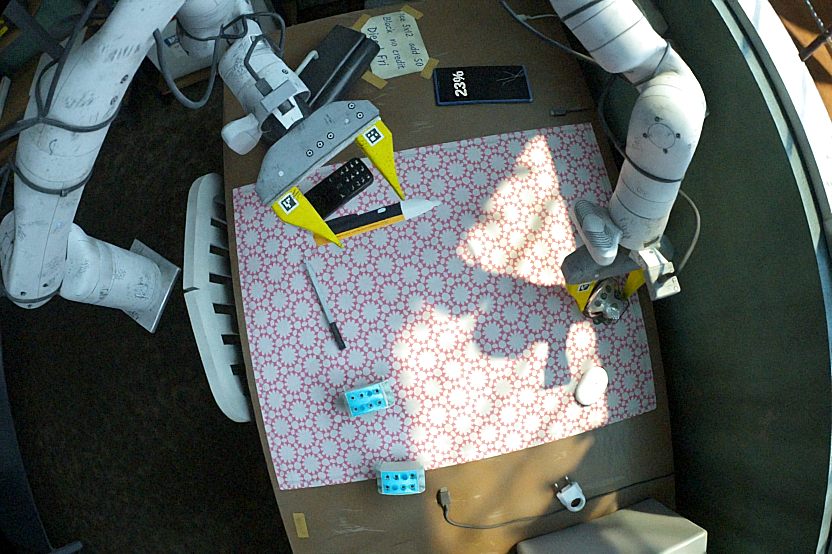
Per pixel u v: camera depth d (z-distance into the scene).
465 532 0.604
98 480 1.298
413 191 0.683
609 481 0.615
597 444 0.625
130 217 1.464
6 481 1.053
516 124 0.702
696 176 0.537
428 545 0.601
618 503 0.608
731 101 0.414
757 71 0.357
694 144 0.342
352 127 0.491
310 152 0.485
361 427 0.629
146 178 1.488
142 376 1.373
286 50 0.727
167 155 1.502
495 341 0.649
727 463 0.518
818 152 0.322
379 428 0.629
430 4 0.743
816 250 0.326
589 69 0.778
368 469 0.619
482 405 0.635
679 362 0.667
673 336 0.680
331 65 0.666
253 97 0.454
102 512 1.274
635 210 0.448
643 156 0.387
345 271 0.664
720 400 0.544
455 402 0.636
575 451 0.624
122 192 1.480
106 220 1.463
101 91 0.233
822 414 0.316
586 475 0.617
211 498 1.309
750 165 0.413
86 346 1.385
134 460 1.321
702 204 0.537
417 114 0.704
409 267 0.665
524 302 0.658
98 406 1.349
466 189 0.683
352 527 0.605
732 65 0.388
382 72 0.717
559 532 0.587
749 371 0.469
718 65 0.415
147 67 1.574
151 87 1.383
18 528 1.015
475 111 0.705
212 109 1.529
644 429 0.627
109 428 1.337
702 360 0.592
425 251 0.669
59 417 1.333
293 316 0.654
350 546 0.599
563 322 0.653
